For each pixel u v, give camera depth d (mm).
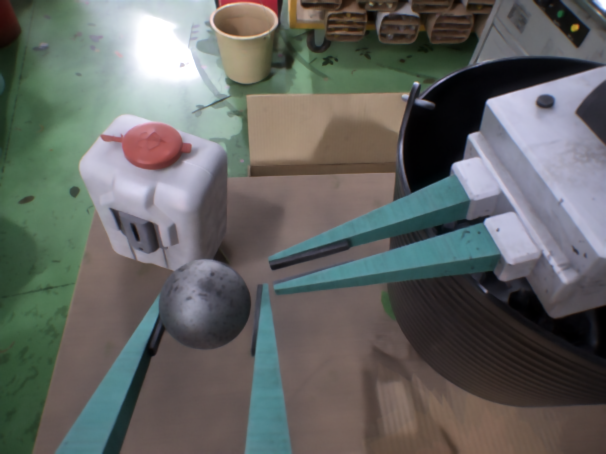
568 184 131
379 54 2125
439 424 427
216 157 408
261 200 585
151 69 1966
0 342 1200
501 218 148
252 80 1900
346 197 595
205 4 2328
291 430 418
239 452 405
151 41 2098
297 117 866
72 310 480
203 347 141
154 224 410
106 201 393
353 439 416
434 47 2186
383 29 1794
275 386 122
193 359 454
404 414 431
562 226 132
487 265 149
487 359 330
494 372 345
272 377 125
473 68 411
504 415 435
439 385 450
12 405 1106
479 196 155
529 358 286
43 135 1684
